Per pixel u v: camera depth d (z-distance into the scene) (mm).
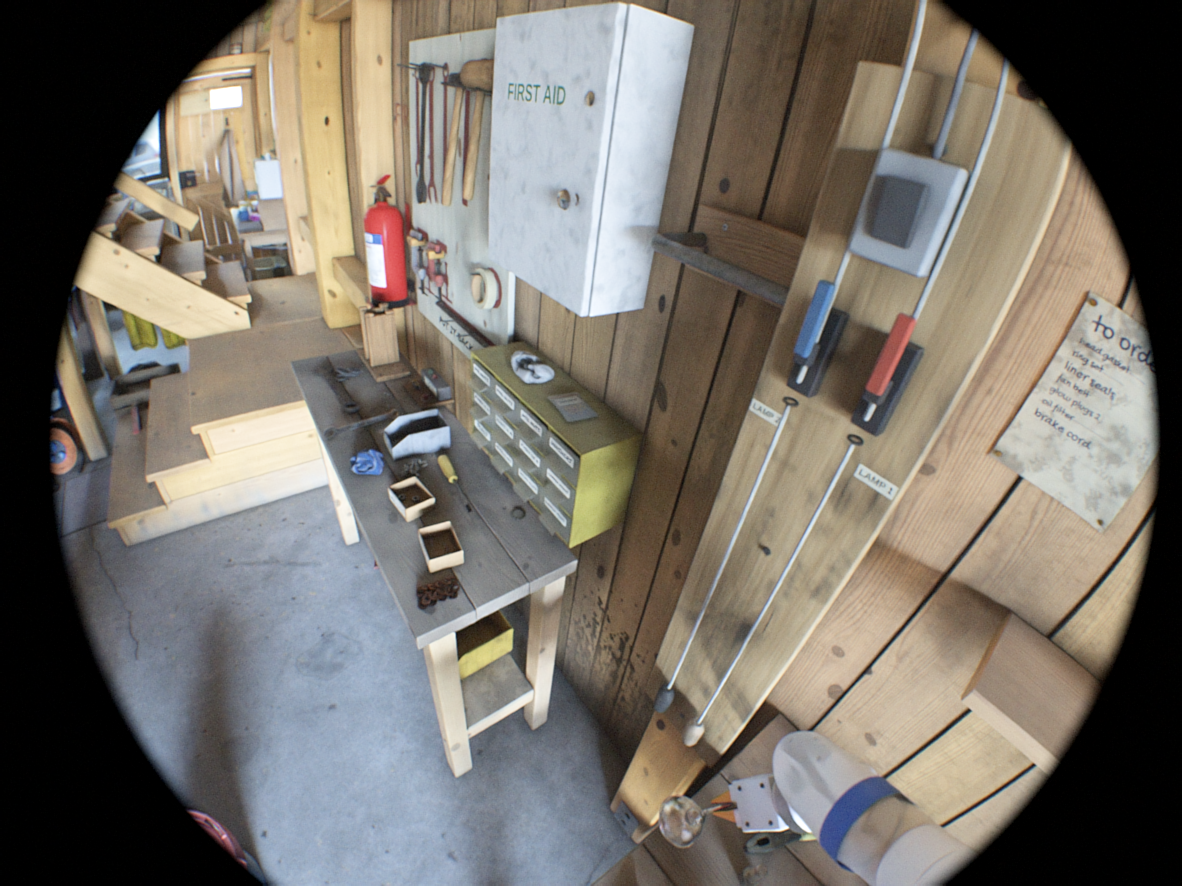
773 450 583
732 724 792
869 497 500
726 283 735
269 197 3235
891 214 367
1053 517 485
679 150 755
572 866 1294
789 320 519
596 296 834
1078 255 402
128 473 2024
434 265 1550
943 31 331
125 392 2567
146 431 2283
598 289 829
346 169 2343
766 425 581
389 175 1590
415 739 1529
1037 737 399
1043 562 502
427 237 1586
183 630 1659
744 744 1041
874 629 711
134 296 2139
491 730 1596
